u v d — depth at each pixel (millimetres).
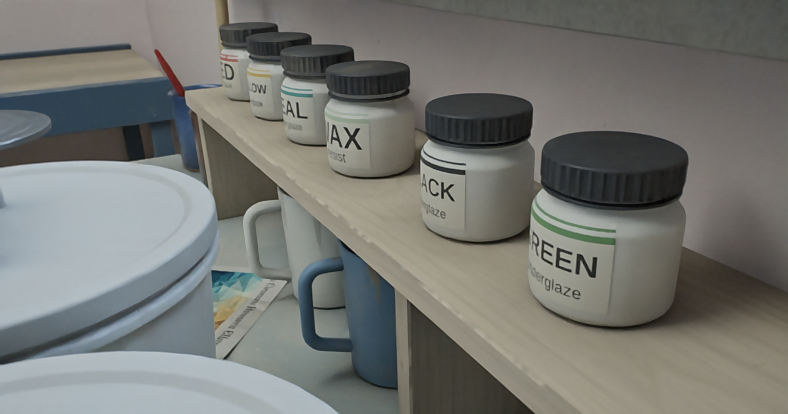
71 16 1749
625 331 298
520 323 305
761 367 272
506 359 284
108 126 1330
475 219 376
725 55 339
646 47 381
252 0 997
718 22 331
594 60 417
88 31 1779
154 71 1491
